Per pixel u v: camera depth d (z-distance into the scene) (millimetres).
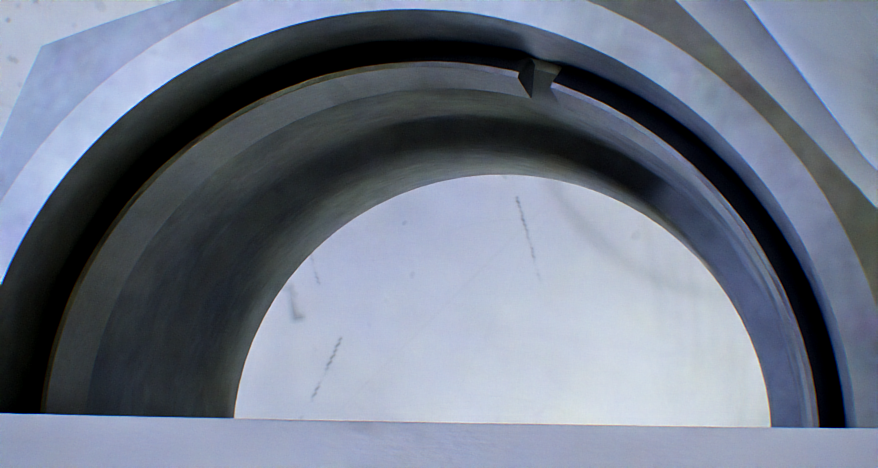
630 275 265
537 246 265
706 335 264
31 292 133
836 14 258
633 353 264
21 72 267
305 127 146
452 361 263
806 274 128
